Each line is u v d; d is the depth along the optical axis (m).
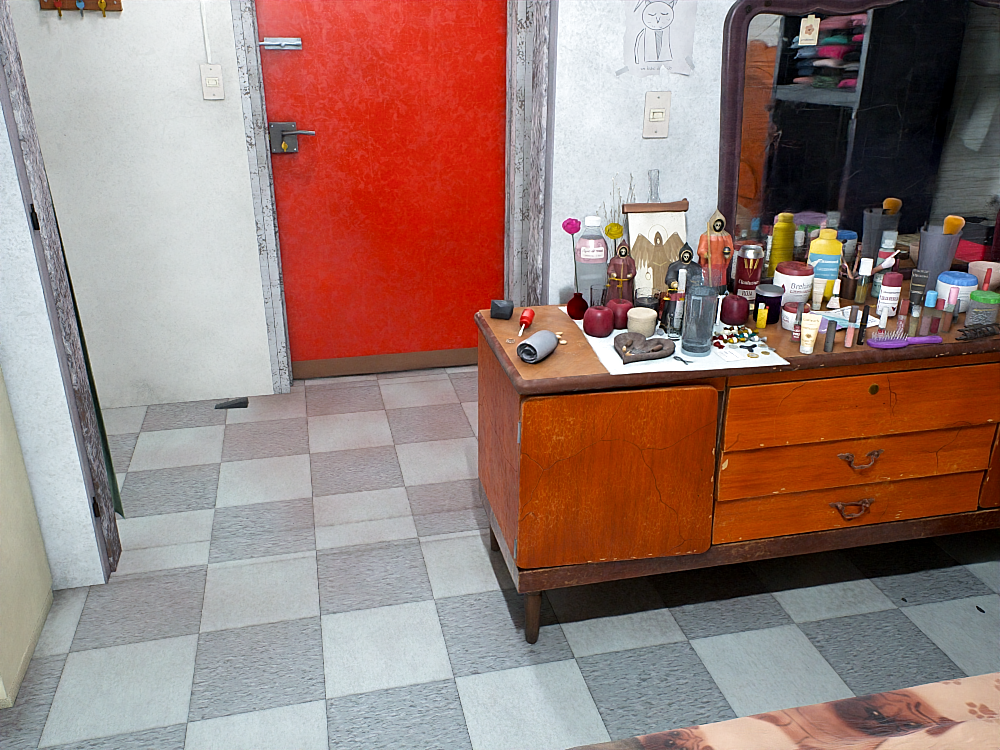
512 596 2.346
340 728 1.922
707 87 2.230
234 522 2.665
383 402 3.463
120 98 2.980
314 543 2.566
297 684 2.043
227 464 2.994
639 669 2.098
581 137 2.205
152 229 3.169
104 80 2.948
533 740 1.896
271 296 3.361
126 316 3.269
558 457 1.950
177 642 2.174
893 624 2.263
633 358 1.936
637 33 2.135
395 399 3.488
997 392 2.186
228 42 2.988
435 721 1.942
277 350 3.452
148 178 3.098
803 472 2.142
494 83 3.351
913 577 2.447
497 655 2.137
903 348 2.047
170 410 3.379
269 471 2.952
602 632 2.218
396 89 3.277
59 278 2.127
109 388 3.362
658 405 1.942
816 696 2.026
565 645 2.172
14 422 2.136
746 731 1.287
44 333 2.091
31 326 2.078
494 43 3.294
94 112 2.979
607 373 1.892
